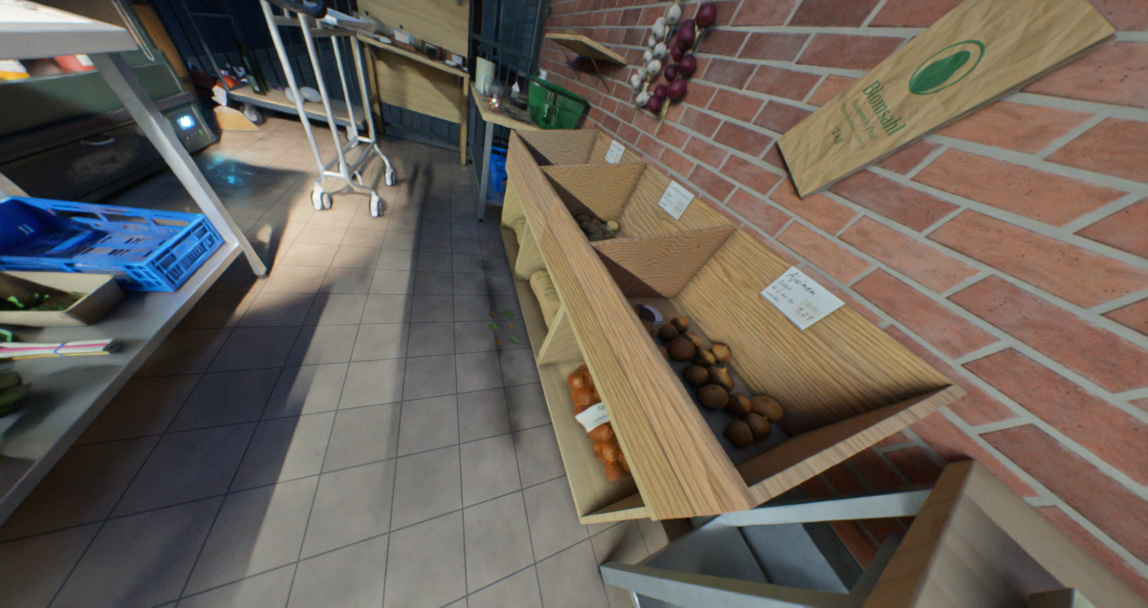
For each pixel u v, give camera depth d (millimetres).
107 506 550
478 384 1050
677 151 1028
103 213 748
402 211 1744
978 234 432
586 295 649
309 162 1808
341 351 962
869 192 551
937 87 446
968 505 338
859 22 555
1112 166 339
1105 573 328
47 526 508
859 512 517
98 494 557
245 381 797
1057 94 369
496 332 1270
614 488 835
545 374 1065
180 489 602
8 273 580
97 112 1033
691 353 696
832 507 555
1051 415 378
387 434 825
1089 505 354
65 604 459
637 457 479
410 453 810
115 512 548
